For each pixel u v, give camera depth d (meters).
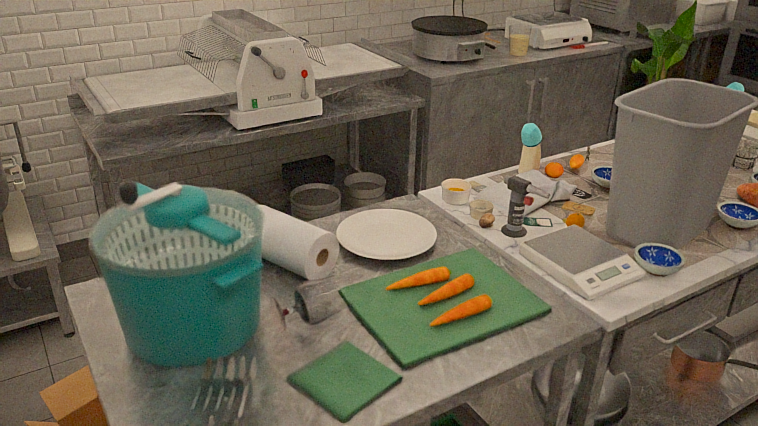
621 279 1.600
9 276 2.858
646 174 1.652
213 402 1.206
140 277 1.198
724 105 1.782
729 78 4.225
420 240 1.764
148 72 3.001
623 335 1.584
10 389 2.521
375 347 1.392
